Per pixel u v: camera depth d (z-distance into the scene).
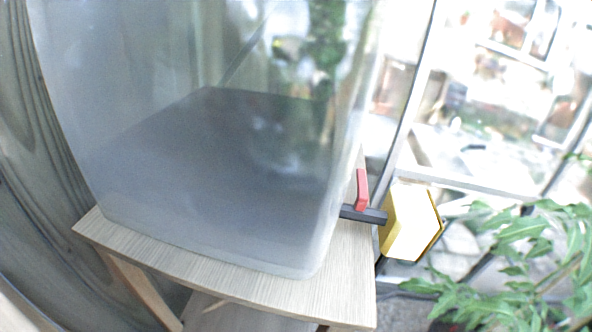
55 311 0.295
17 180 0.231
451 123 3.020
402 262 1.152
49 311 0.282
